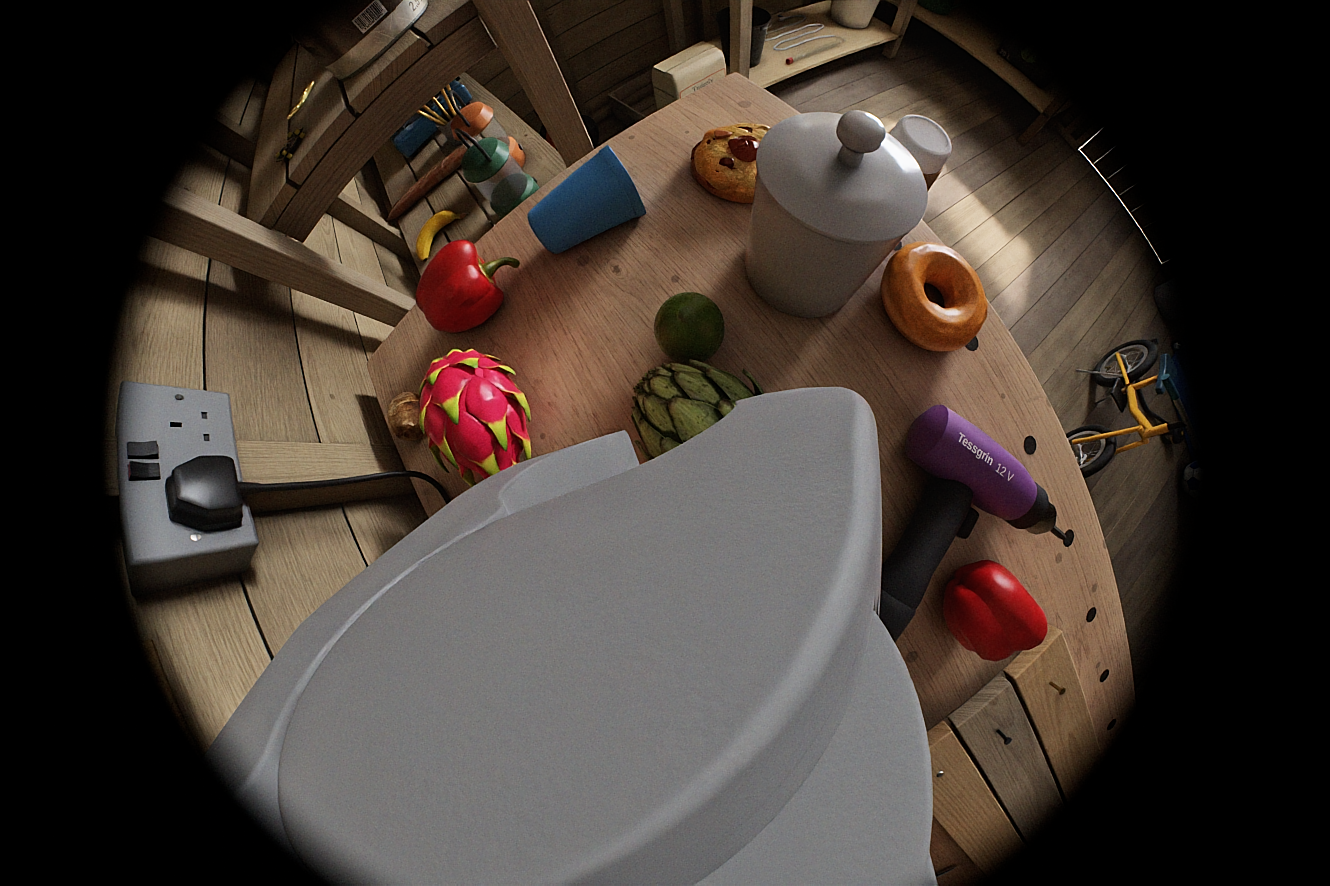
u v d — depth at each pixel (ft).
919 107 3.203
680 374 0.632
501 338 1.012
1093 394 2.712
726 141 0.809
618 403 0.933
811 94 3.555
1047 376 2.915
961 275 0.650
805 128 0.463
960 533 0.654
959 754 0.587
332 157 0.708
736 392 0.624
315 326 1.133
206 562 0.375
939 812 0.576
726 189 0.838
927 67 3.110
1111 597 0.581
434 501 1.053
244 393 0.701
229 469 0.438
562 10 2.368
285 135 0.720
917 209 0.436
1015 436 0.708
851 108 3.438
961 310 0.654
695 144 0.907
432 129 2.061
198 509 0.351
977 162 3.047
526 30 0.647
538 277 0.994
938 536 0.638
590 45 2.986
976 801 0.548
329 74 0.694
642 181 0.938
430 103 1.913
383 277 1.891
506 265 1.021
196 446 0.417
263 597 0.521
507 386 0.814
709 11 2.934
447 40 0.611
